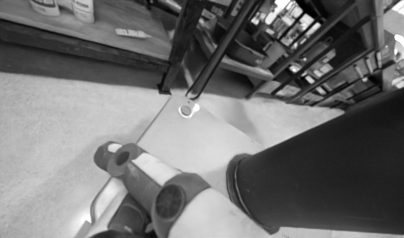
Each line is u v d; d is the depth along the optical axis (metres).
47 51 0.575
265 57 0.814
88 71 0.618
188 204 0.061
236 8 0.986
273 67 1.872
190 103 0.419
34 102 0.455
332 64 1.451
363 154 0.152
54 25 0.426
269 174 0.248
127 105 0.620
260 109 1.293
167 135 0.316
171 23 1.380
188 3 0.466
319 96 1.928
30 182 0.356
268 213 0.254
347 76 1.588
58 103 0.488
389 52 1.370
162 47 0.668
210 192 0.068
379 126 0.148
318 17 1.463
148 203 0.074
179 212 0.059
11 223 0.309
